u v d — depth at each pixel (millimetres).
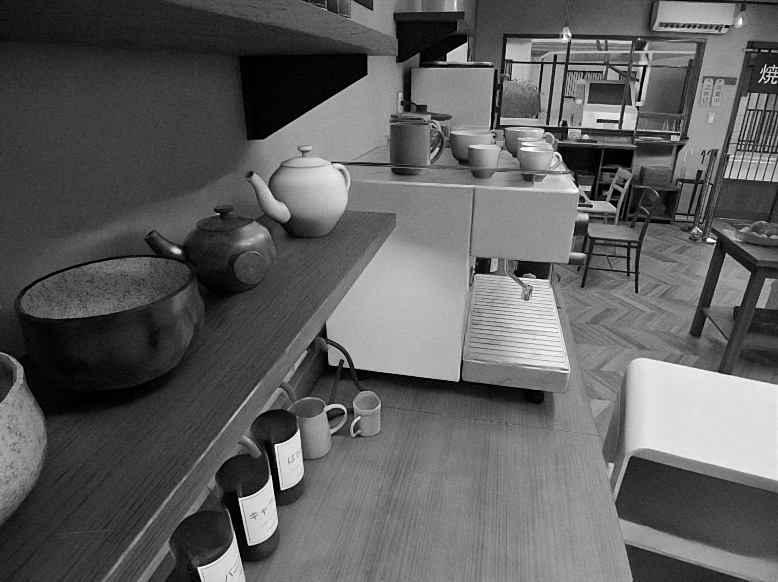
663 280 3981
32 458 221
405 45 1644
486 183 844
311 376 1043
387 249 913
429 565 671
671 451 908
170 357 324
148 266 388
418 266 913
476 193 832
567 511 756
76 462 276
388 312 969
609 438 1258
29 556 217
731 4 4676
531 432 933
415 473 835
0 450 201
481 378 992
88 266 370
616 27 5202
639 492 1172
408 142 879
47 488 256
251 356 388
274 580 647
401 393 1051
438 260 899
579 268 4148
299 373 998
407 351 998
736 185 5662
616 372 2709
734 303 3564
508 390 1061
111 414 318
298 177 633
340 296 534
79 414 317
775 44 4888
